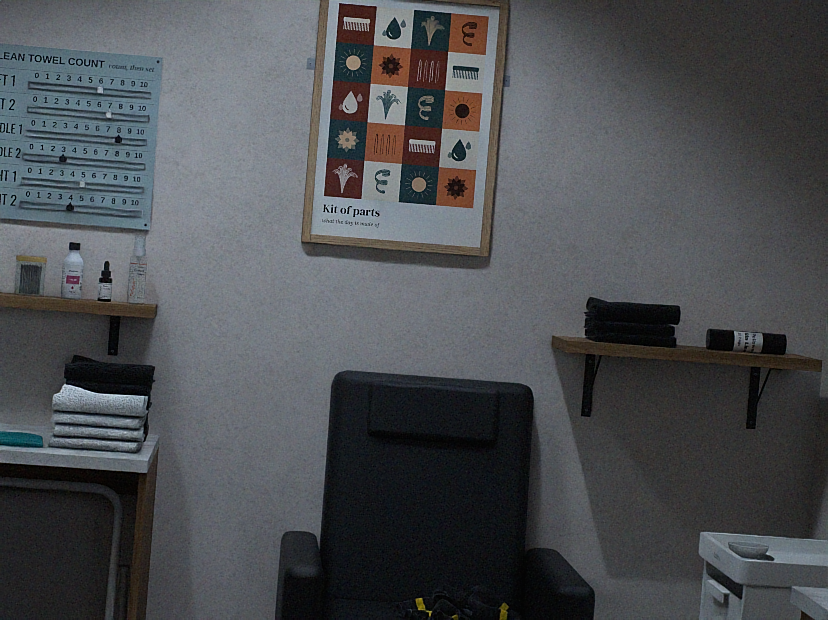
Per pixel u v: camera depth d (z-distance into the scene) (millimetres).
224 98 4987
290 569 4430
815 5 5088
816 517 5071
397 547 4913
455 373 5055
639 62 5060
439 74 5012
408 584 4904
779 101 5090
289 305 5018
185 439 5012
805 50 5090
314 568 4438
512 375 5066
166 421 5007
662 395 5096
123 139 4963
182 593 5026
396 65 5003
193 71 4979
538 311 5065
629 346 4841
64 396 4551
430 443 4949
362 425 4940
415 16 5002
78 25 4954
